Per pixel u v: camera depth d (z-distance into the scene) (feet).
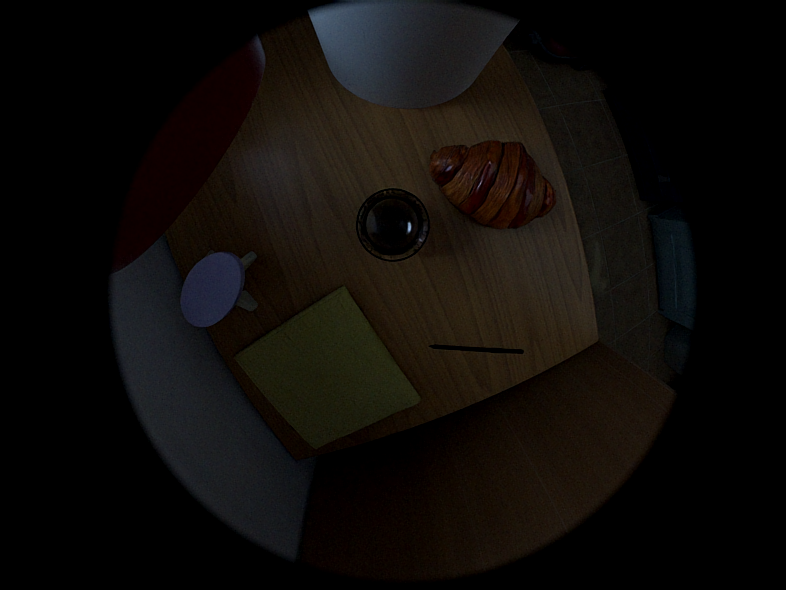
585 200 3.940
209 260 0.822
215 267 0.829
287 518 0.982
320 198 0.975
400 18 0.384
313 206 0.980
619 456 0.762
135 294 0.746
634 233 4.119
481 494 0.936
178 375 0.843
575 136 3.675
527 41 2.899
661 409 0.804
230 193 0.942
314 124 0.906
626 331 4.593
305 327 1.051
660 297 4.431
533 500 0.804
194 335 1.024
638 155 3.484
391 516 0.977
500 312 1.119
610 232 4.090
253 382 1.135
